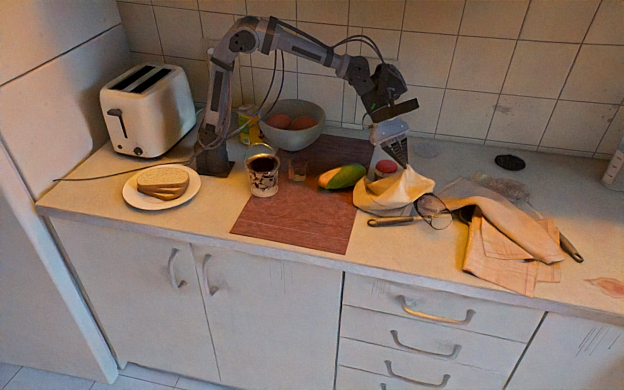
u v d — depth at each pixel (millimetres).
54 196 1158
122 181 1212
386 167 1180
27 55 1083
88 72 1280
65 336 1493
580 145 1328
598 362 1036
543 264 998
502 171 1279
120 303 1378
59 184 1197
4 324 1530
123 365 1714
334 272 1060
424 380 1253
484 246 1027
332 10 1249
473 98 1311
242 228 1071
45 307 1398
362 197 1122
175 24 1387
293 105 1366
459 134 1391
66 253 1310
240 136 1376
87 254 1252
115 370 1667
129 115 1198
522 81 1251
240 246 1052
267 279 1138
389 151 1080
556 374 1098
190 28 1383
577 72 1206
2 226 1172
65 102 1214
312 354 1309
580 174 1272
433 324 1093
